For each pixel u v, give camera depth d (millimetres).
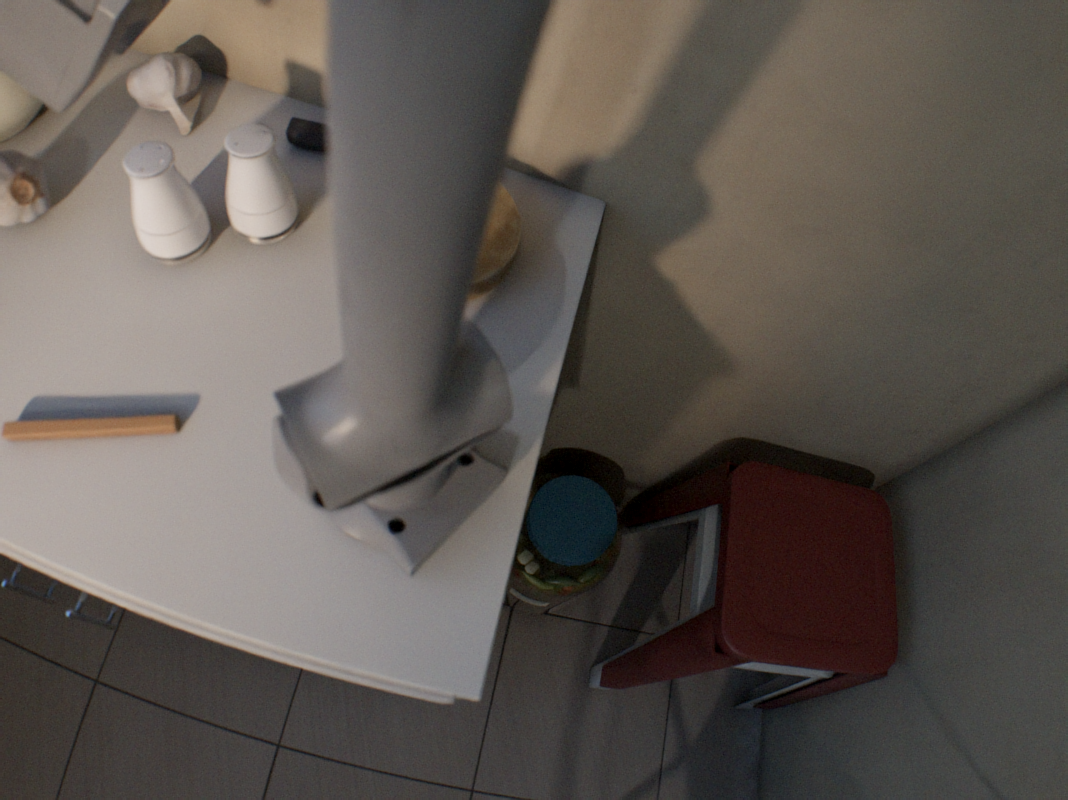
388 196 137
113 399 338
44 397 318
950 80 448
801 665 728
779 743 1046
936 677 770
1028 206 533
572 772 971
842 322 700
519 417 442
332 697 905
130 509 310
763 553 796
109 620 606
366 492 288
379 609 339
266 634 306
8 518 273
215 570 313
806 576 797
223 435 357
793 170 538
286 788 796
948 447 916
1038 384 756
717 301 696
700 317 724
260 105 510
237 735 812
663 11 435
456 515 361
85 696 738
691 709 1103
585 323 761
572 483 947
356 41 104
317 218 470
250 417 370
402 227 147
